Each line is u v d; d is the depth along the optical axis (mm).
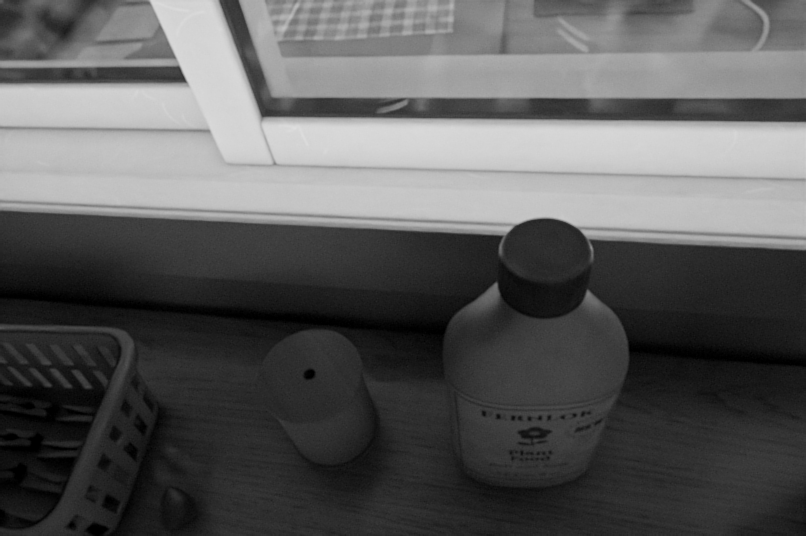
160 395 494
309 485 432
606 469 412
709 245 369
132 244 485
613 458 416
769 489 391
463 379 302
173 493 417
